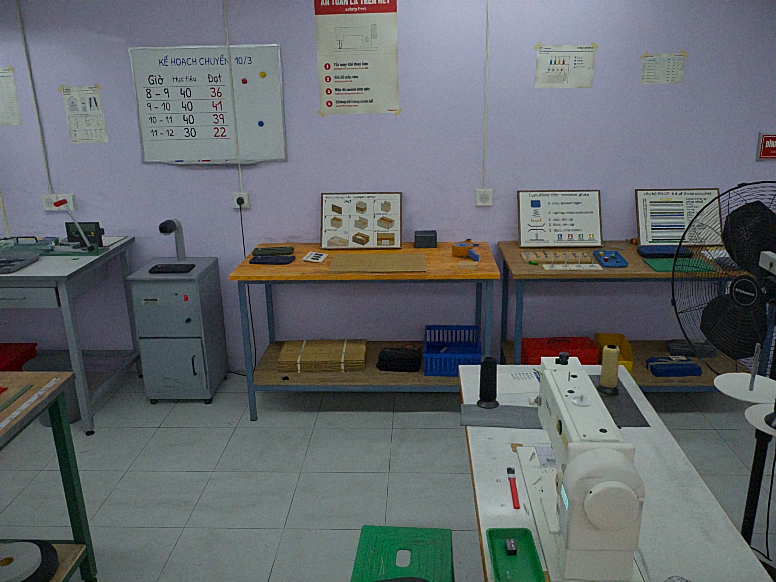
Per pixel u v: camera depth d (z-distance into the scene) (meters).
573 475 1.254
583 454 1.276
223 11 3.477
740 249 1.878
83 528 2.329
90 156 3.739
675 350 3.664
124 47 3.552
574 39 3.450
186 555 2.546
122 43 3.546
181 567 2.484
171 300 3.515
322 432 3.399
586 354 3.465
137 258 3.914
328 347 3.717
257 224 3.821
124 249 3.800
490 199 3.687
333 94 3.582
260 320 4.003
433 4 3.426
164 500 2.879
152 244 3.883
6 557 2.201
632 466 1.251
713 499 1.563
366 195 3.711
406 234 3.804
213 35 3.515
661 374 3.427
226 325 4.022
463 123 3.602
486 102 3.546
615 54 3.464
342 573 2.439
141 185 3.778
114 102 3.642
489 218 3.756
